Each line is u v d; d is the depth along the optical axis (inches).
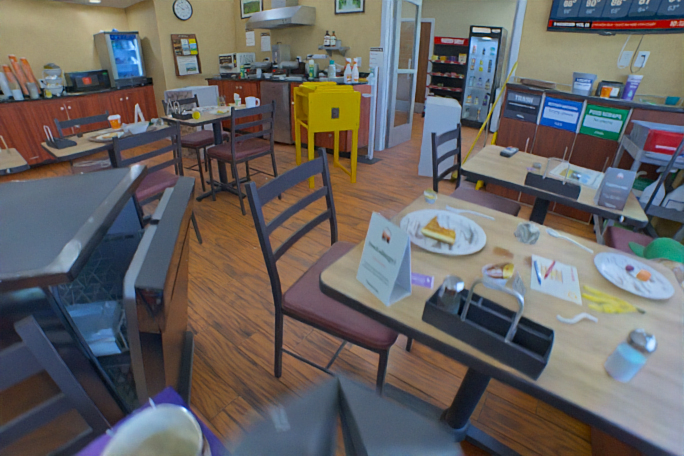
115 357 39.01
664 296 22.78
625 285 24.91
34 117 133.03
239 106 108.08
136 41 159.73
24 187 31.74
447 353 20.28
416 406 42.78
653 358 18.13
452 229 33.46
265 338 55.96
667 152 58.12
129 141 57.94
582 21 87.04
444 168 127.71
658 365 17.66
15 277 17.83
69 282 19.13
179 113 87.86
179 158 71.22
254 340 55.41
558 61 98.64
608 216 39.65
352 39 145.15
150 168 65.01
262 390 46.58
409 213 36.60
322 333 57.54
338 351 44.41
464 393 35.15
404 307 23.20
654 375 17.03
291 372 49.84
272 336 56.53
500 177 48.92
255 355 52.50
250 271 73.10
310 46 161.03
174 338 32.64
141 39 165.81
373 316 23.33
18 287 18.15
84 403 17.32
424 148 126.11
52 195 29.66
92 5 152.61
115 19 163.60
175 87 171.55
